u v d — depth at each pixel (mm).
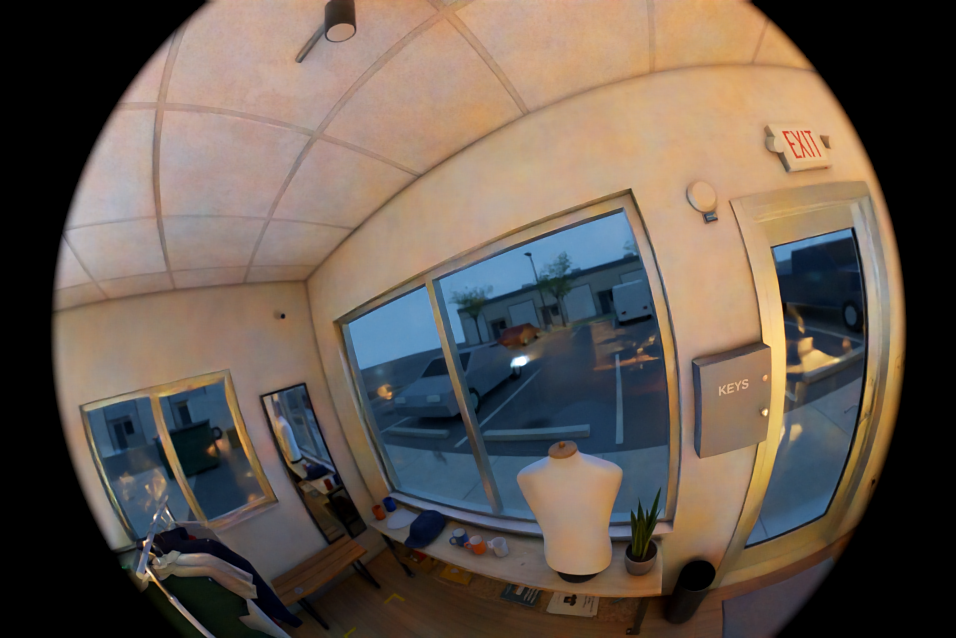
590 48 428
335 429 1870
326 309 1744
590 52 447
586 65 513
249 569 448
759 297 488
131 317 543
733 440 517
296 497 1362
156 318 736
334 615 884
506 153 885
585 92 659
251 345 1406
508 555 979
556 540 735
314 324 1901
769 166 351
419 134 807
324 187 915
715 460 613
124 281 418
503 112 772
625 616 571
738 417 509
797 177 277
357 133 684
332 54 320
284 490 1305
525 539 1072
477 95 657
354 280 1492
